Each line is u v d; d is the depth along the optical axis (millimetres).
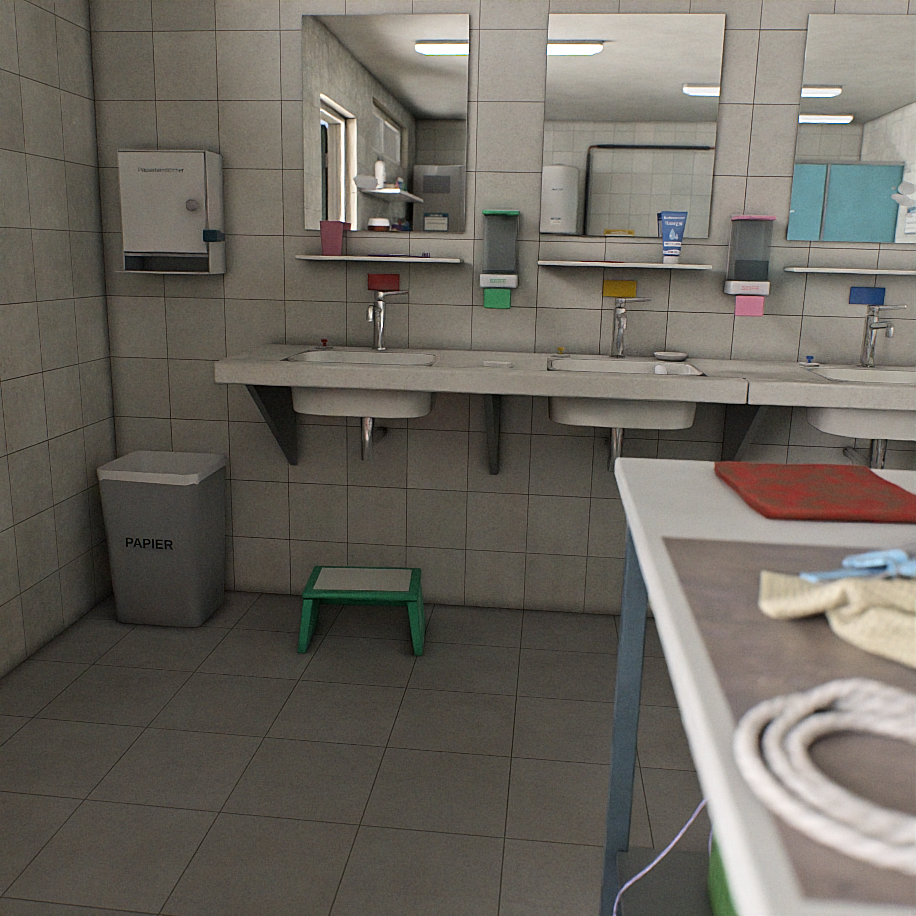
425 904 1592
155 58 2674
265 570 3013
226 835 1767
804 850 444
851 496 1080
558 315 2717
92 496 2831
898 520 1013
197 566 2692
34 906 1559
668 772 2023
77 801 1862
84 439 2765
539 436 2807
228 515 2983
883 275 2589
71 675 2413
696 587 801
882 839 445
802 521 1017
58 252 2566
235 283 2803
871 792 494
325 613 2874
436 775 1991
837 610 725
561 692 2387
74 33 2589
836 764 521
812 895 412
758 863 435
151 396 2918
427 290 2743
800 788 480
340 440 2881
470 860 1712
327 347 2705
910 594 680
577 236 2658
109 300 2860
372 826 1807
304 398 2430
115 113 2724
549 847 1755
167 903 1577
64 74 2548
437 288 2738
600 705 2322
